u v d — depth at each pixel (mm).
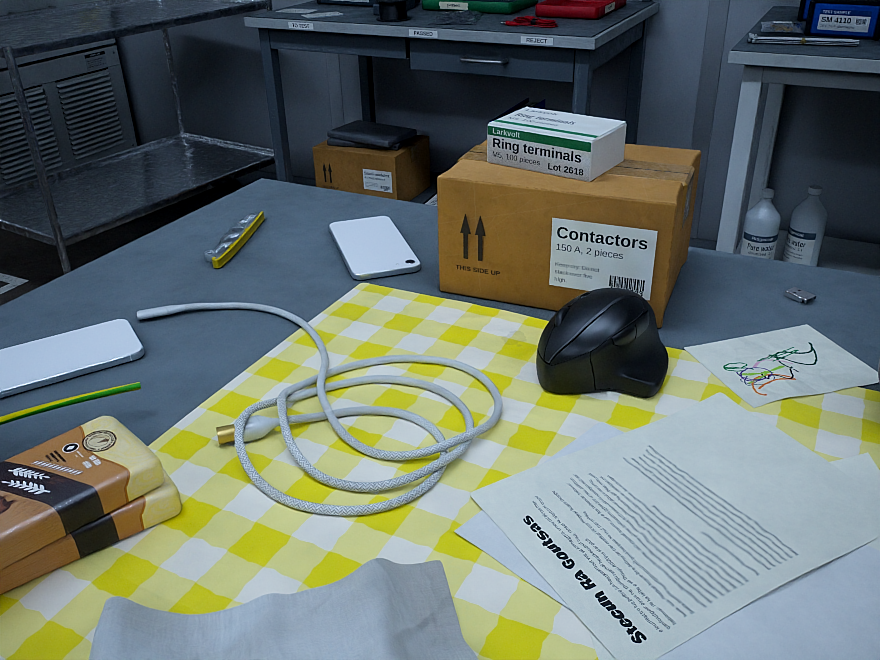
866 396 580
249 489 508
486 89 2682
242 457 516
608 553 451
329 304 726
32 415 586
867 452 513
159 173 2775
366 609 394
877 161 2250
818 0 1748
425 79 2767
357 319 699
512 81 2629
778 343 647
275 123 2398
